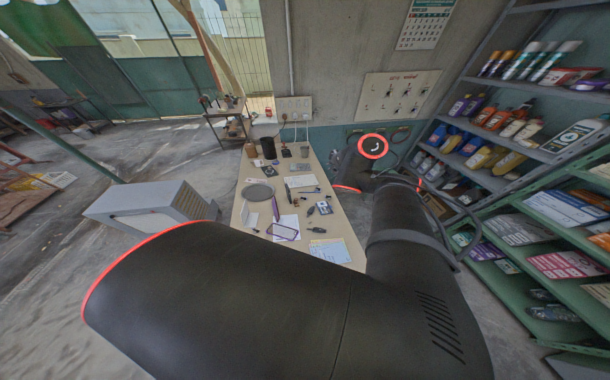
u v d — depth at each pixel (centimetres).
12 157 307.4
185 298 8.9
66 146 133.2
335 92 122.5
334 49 101.3
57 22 294.9
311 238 76.4
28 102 379.0
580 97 75.4
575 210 84.6
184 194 127.9
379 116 142.4
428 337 8.3
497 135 109.7
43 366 103.2
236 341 7.6
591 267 87.8
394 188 31.6
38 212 201.6
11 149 262.3
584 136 80.5
